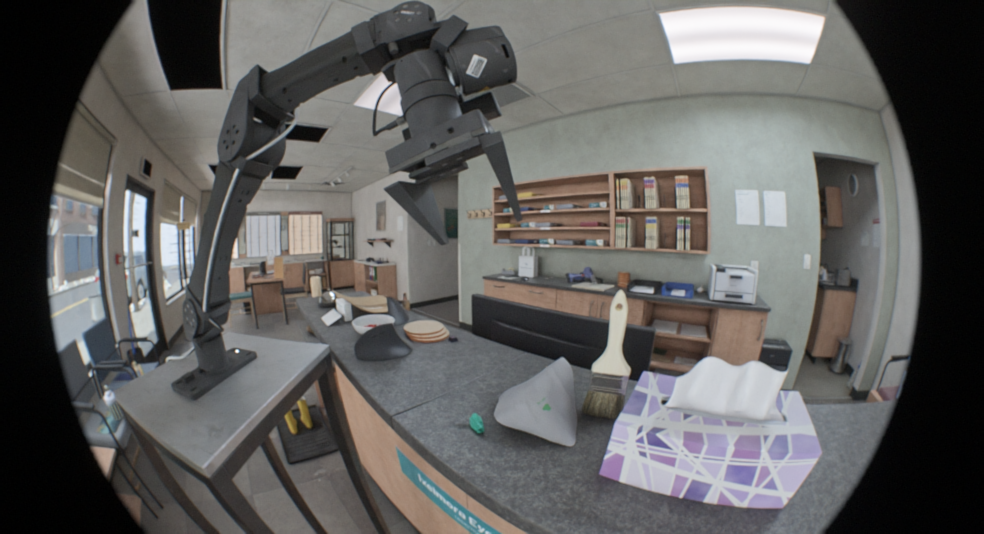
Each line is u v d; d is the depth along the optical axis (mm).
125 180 747
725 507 98
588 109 2277
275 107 235
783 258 1192
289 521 603
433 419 317
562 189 2591
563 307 2217
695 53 1035
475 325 779
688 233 1573
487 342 604
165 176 1703
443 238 304
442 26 200
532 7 1016
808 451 56
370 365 463
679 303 1536
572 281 2417
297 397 327
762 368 147
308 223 5864
